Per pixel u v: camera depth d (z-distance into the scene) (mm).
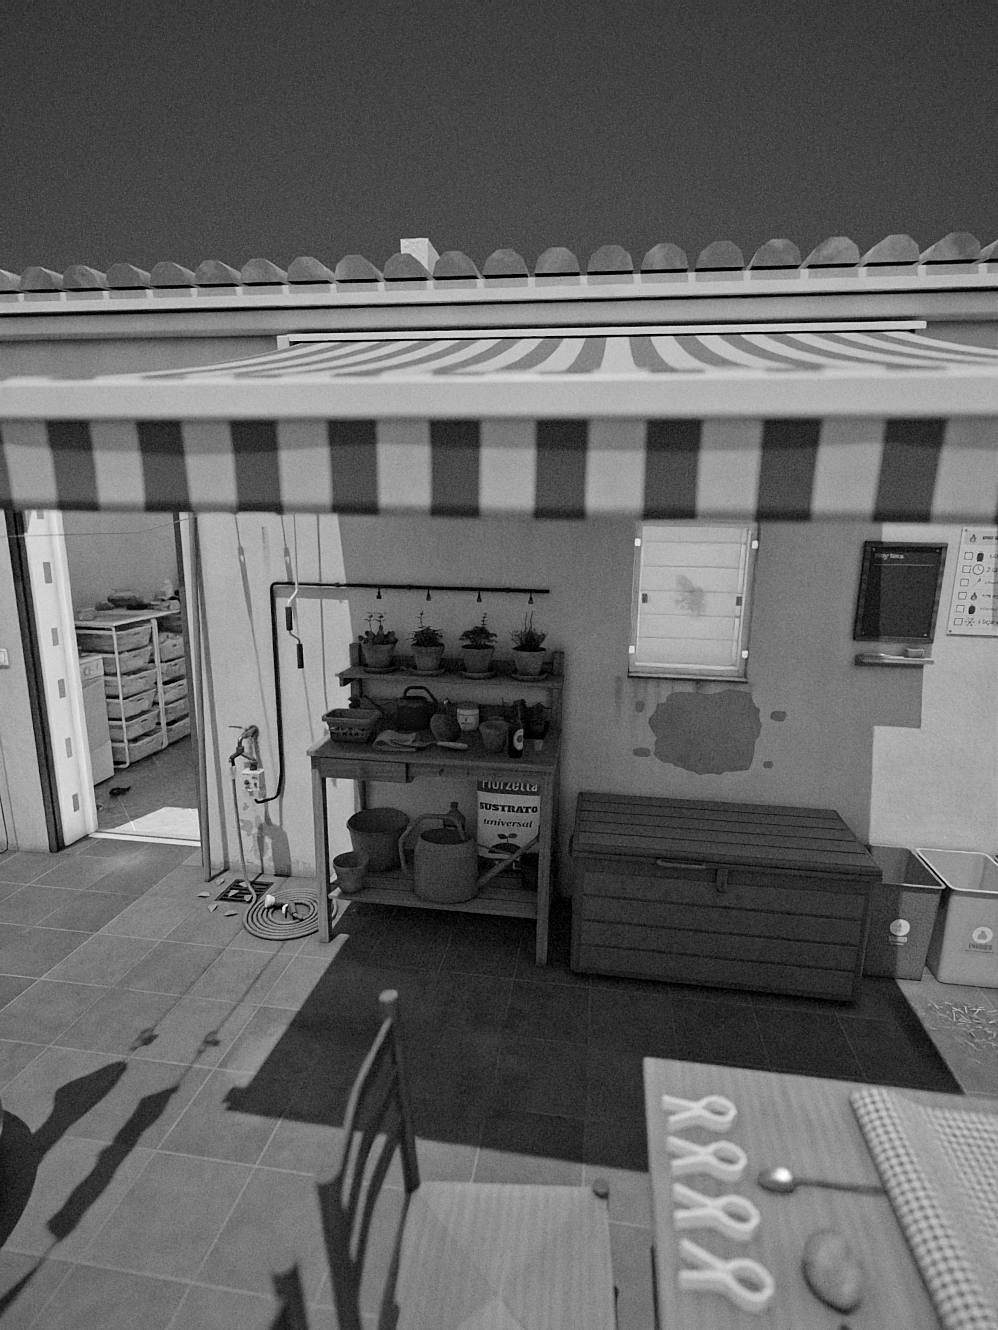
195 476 1106
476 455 1030
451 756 2659
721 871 2496
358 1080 1150
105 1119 2042
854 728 2891
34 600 3426
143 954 2805
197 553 3153
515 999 2579
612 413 977
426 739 2856
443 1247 1271
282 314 2780
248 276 2714
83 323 2906
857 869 2430
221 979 2663
